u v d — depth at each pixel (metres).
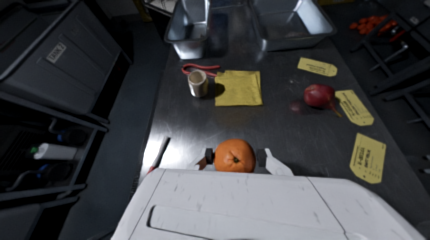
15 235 0.783
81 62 1.170
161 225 0.090
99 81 1.348
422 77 1.030
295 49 0.480
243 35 0.553
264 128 0.361
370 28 1.610
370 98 1.257
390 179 0.278
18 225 0.795
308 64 0.441
